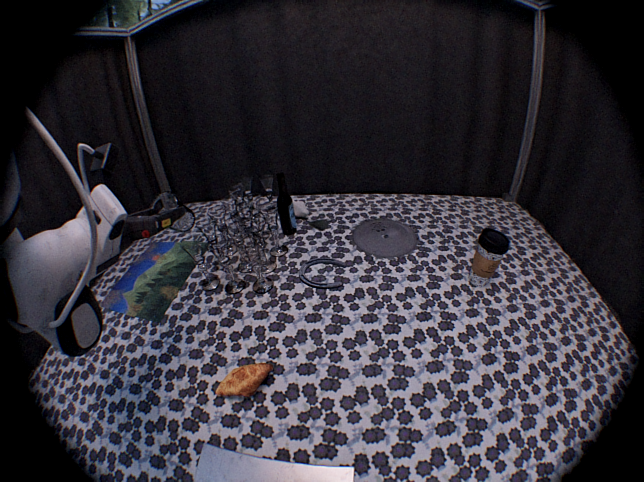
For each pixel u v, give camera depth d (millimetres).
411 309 554
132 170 882
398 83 792
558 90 551
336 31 678
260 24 661
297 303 596
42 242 143
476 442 283
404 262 694
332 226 877
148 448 278
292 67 772
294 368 452
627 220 351
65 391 316
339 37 694
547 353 383
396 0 574
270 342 505
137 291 638
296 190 1127
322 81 816
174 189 1129
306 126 932
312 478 267
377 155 1002
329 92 839
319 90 843
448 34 631
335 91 832
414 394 386
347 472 273
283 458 303
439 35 641
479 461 253
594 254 503
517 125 800
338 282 636
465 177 1004
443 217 890
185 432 323
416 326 513
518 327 460
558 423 250
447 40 648
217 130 940
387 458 294
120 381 386
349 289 624
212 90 828
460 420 325
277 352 484
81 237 197
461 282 608
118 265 761
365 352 473
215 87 823
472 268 587
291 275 680
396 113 871
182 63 735
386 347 478
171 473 249
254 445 320
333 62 759
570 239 639
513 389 345
